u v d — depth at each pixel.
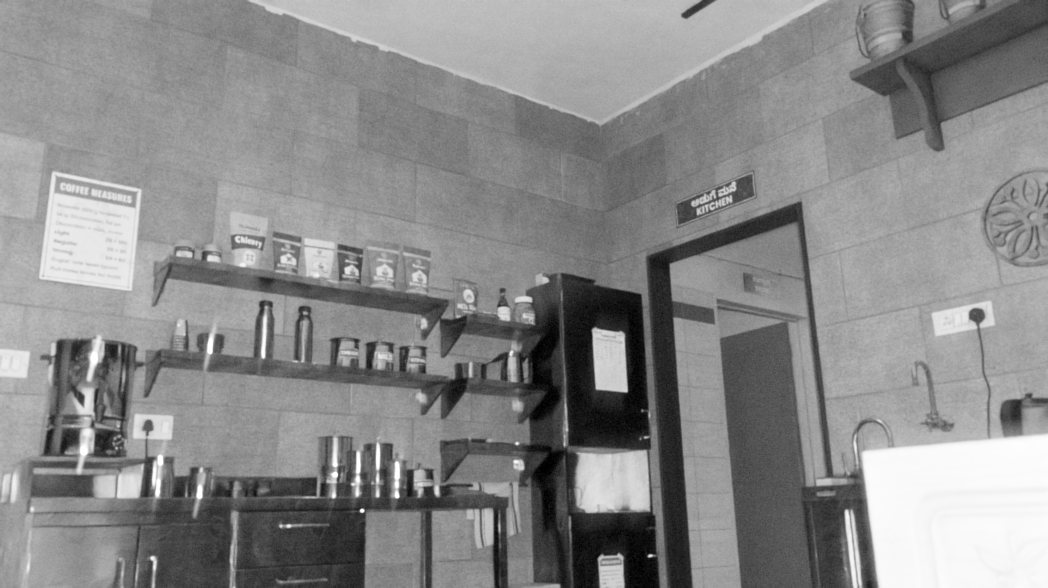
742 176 4.011
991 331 3.016
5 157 2.964
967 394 3.052
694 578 4.578
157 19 3.415
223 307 3.322
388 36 4.004
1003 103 3.092
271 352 3.255
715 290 5.242
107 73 3.245
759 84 4.010
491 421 3.986
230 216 3.309
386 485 3.374
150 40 3.377
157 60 3.377
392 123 4.013
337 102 3.851
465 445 3.613
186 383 3.173
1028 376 2.898
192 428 3.150
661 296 4.431
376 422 3.619
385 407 3.661
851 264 3.494
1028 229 2.935
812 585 5.430
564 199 4.603
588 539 3.824
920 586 1.069
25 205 2.970
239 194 3.465
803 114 3.786
